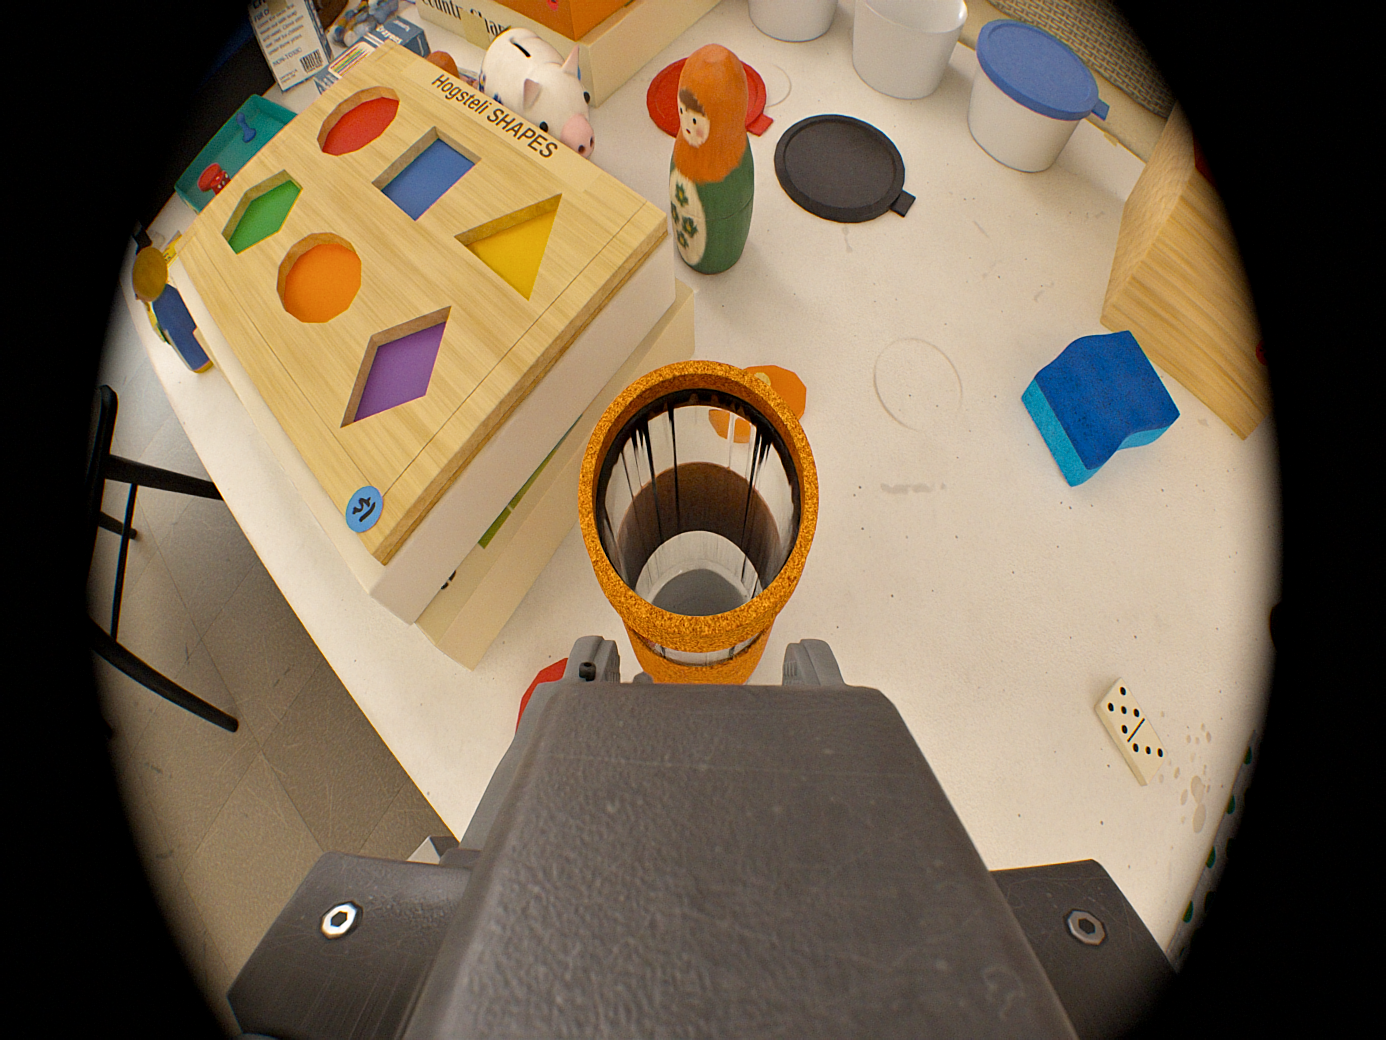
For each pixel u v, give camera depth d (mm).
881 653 313
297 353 270
